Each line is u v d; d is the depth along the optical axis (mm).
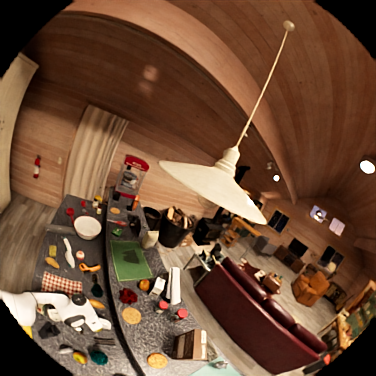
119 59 759
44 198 1250
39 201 1177
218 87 888
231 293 1257
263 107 1188
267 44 489
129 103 1516
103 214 1222
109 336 240
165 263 2131
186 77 1095
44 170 1133
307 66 488
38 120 735
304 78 641
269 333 621
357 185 1622
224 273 1447
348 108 531
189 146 2551
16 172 645
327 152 1528
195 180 280
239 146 2322
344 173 1801
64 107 992
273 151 1681
